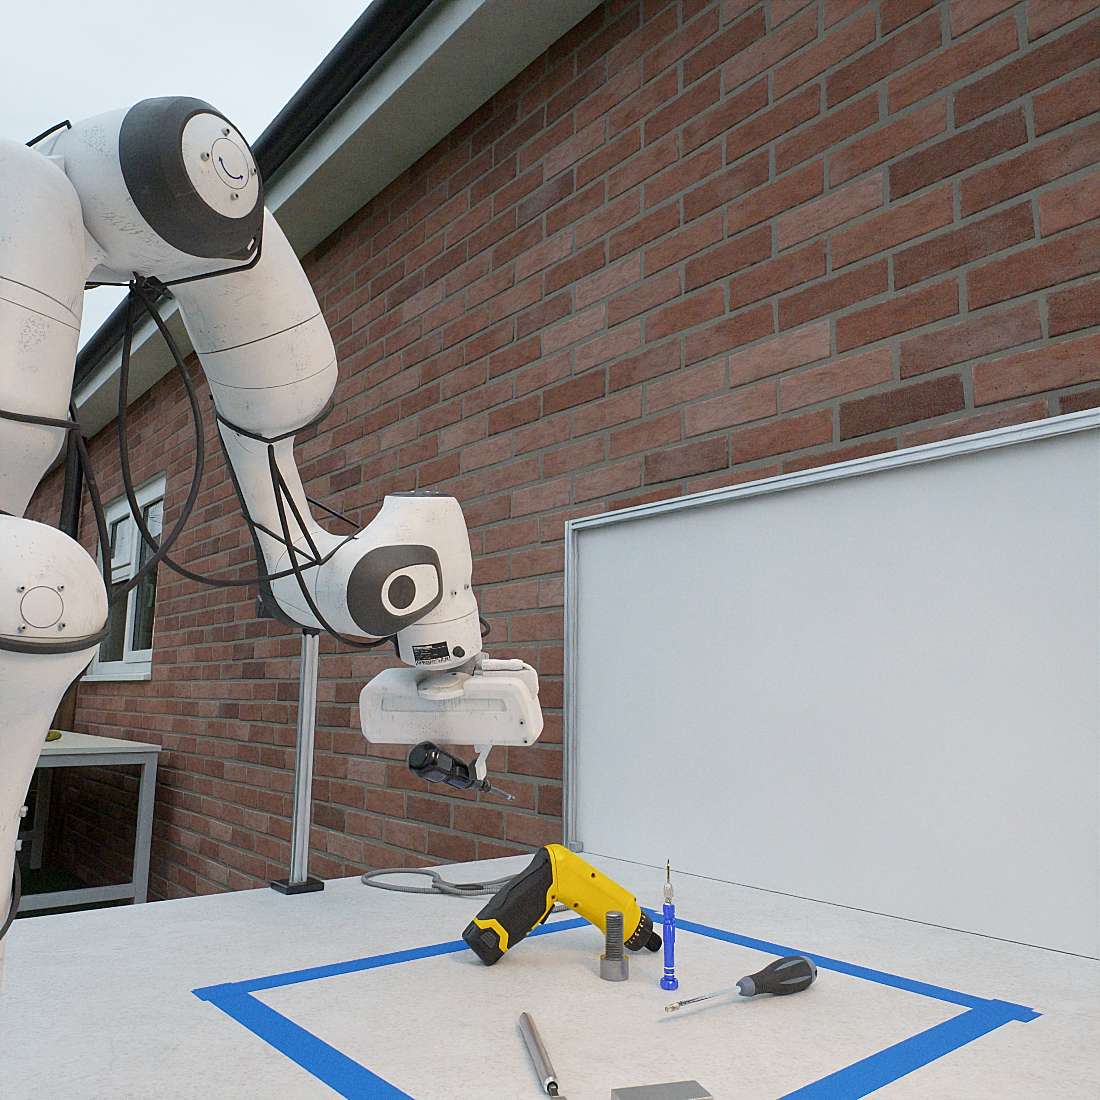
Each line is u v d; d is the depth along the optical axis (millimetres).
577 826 1748
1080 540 1109
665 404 1832
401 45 2450
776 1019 840
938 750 1218
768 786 1421
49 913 4166
